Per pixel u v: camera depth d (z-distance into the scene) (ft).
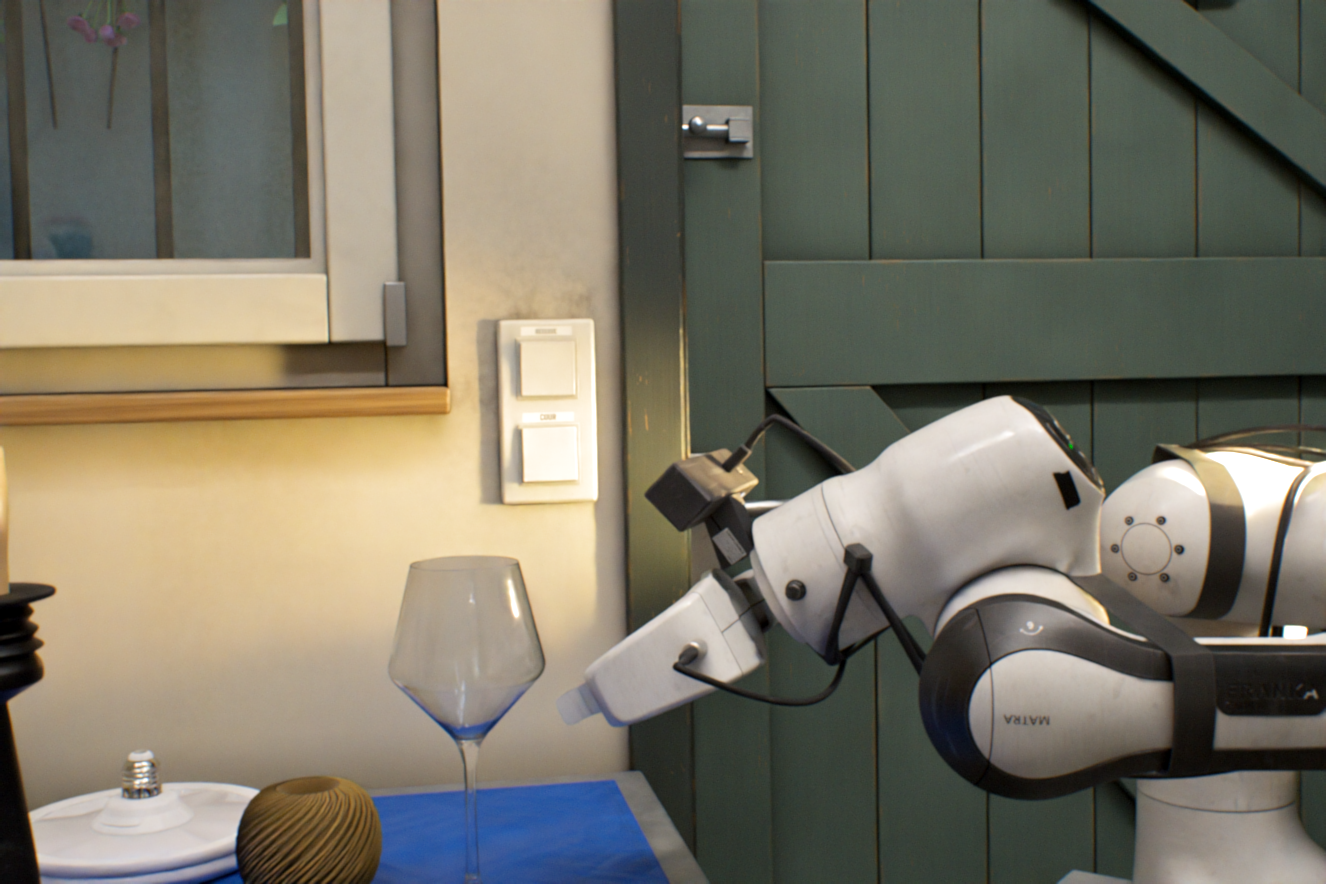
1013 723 2.313
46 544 3.831
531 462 4.002
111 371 4.033
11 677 2.287
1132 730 2.321
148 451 3.868
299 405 3.836
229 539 3.913
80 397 3.742
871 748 5.199
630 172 4.019
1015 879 5.317
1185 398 5.360
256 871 2.972
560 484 4.034
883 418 5.089
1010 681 2.312
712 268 4.960
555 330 4.017
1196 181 5.343
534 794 3.845
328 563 3.962
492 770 4.064
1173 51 5.227
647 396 4.053
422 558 4.006
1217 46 5.256
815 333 5.033
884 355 5.081
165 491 3.879
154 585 3.884
